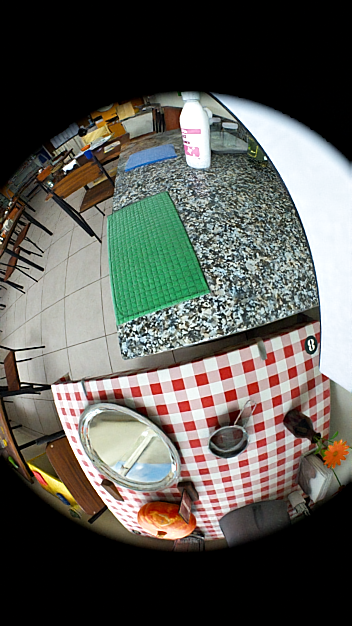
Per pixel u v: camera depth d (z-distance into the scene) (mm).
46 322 1293
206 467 268
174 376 314
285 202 210
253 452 261
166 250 215
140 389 318
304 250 192
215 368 307
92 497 270
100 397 326
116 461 291
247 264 200
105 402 323
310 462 195
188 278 204
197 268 205
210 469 265
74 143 2098
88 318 1207
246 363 300
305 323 315
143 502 256
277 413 271
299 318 379
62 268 1373
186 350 1065
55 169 493
